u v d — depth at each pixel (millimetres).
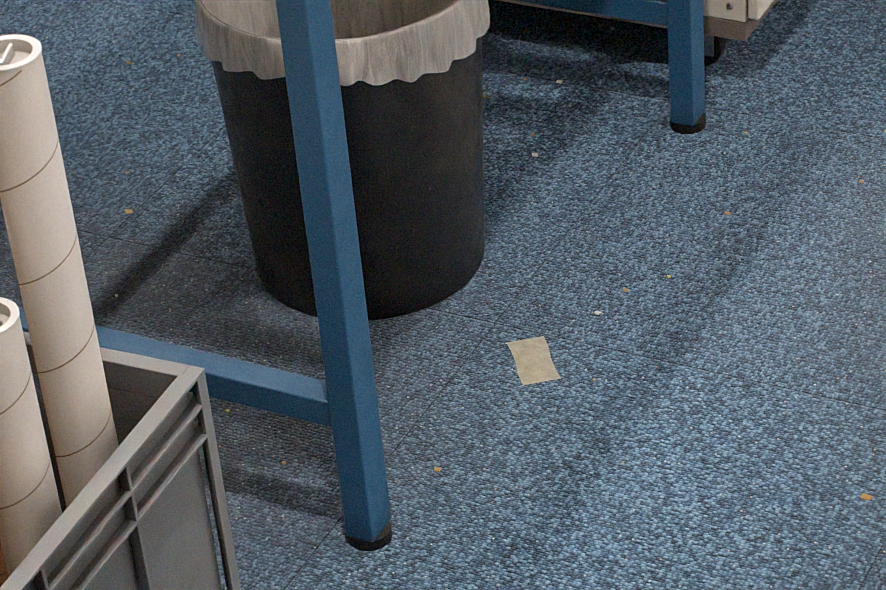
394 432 2533
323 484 2472
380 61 2501
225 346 2682
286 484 2477
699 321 2651
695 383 2561
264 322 2713
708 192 2859
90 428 2068
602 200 2863
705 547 2348
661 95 3049
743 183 2869
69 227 1970
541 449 2491
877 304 2651
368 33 2792
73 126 3101
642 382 2569
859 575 2298
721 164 2907
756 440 2475
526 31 3209
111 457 2011
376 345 2661
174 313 2742
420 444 2513
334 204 2159
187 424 2093
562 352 2624
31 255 1967
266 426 2558
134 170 3001
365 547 2380
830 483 2411
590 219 2832
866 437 2465
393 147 2567
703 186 2871
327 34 2086
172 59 3224
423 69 2522
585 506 2412
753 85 3051
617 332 2646
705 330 2636
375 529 2371
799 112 2990
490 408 2553
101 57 3244
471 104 2625
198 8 2570
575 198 2871
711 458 2457
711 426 2500
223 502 2182
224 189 2949
